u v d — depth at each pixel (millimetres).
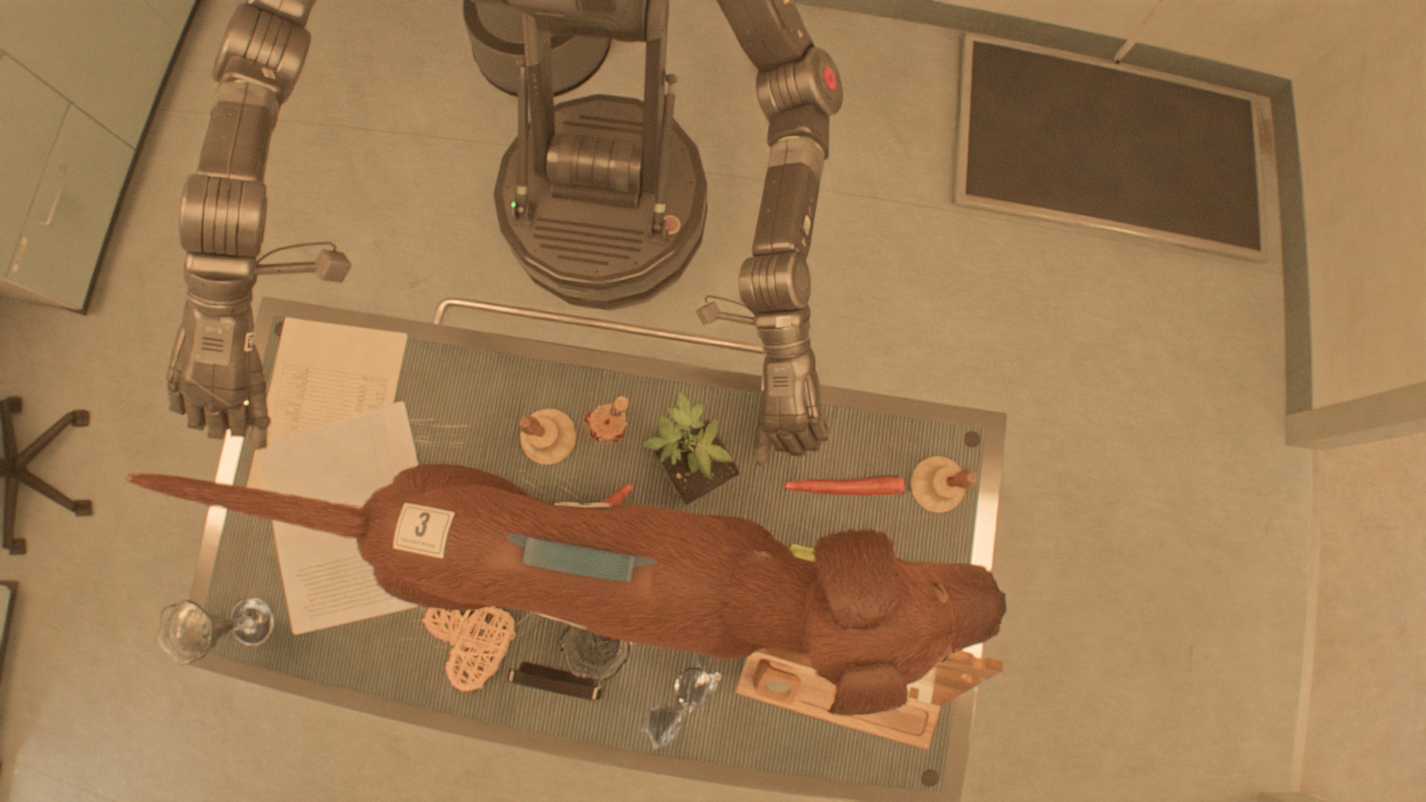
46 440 1952
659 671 1107
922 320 2105
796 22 1014
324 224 2181
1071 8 2114
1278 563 1943
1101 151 2142
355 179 2211
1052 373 2069
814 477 1169
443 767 1852
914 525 1151
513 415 1193
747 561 744
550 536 759
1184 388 2056
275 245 2168
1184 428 2031
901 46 2297
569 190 1883
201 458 2030
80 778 1826
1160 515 1979
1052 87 2189
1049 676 1891
